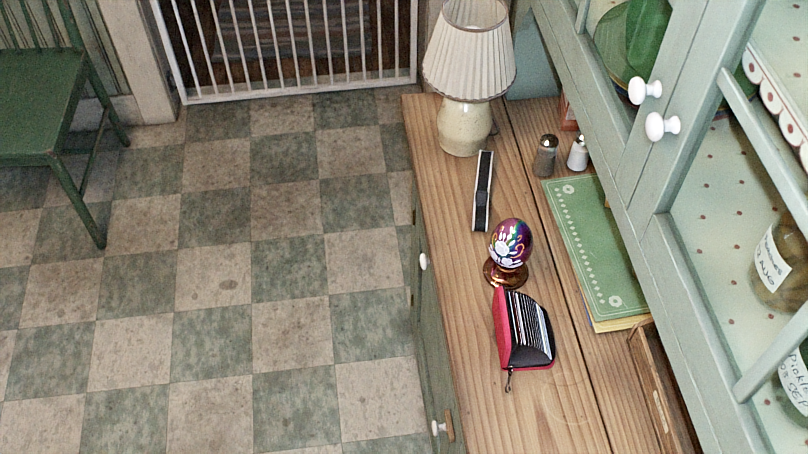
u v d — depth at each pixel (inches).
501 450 39.37
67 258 87.96
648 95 27.97
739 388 24.38
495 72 45.37
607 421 40.36
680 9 25.46
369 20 116.02
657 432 39.49
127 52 91.44
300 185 95.06
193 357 79.99
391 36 113.59
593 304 44.25
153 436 74.47
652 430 40.03
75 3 85.24
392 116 102.81
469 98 46.02
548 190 49.73
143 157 98.05
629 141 31.32
